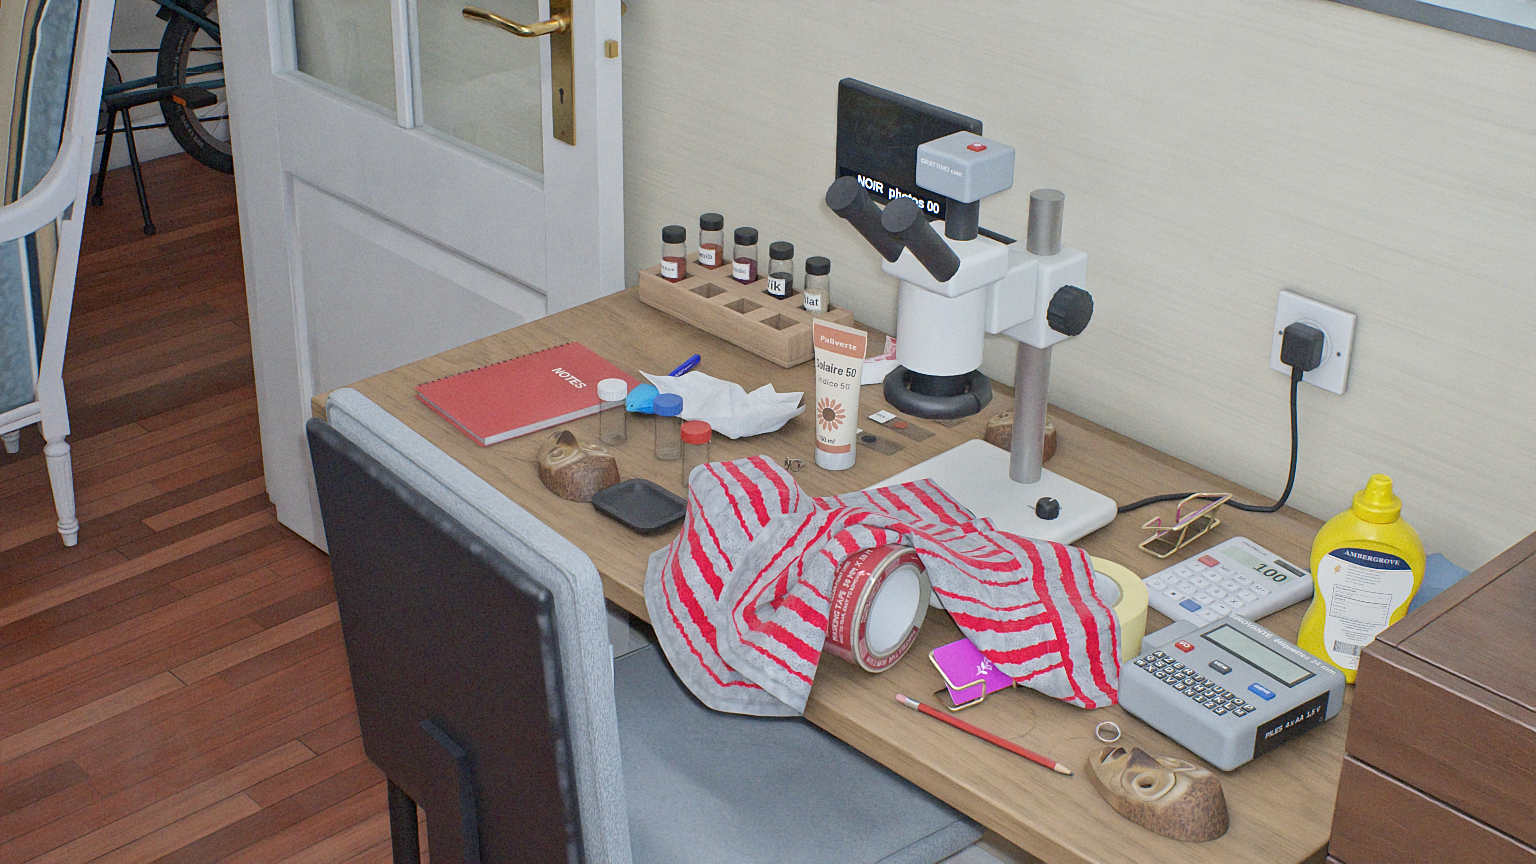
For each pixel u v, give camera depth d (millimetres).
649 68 2725
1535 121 1874
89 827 2884
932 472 2172
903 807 2198
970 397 1981
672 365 2458
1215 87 2107
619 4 2605
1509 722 1476
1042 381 2105
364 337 3221
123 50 4713
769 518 1976
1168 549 2107
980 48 2313
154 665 3230
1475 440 2016
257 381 3606
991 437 2267
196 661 3242
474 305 2977
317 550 3538
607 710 1826
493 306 2944
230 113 3396
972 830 2195
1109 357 2313
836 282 2593
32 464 3783
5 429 3366
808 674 1851
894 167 2133
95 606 3374
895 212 1840
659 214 2801
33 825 2885
